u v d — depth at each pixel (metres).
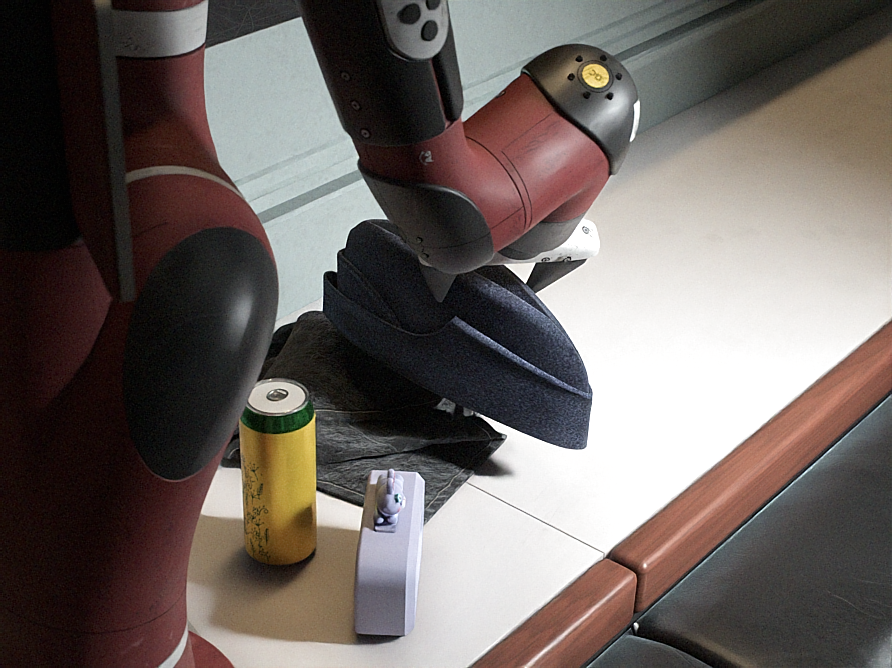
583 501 1.340
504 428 1.433
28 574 0.919
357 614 1.157
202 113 1.049
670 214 1.836
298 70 1.487
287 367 1.428
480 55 1.708
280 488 1.203
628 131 1.051
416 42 0.894
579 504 1.336
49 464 0.892
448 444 1.393
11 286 0.844
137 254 0.893
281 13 1.316
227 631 1.182
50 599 0.921
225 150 1.447
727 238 1.786
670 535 1.298
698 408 1.473
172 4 0.988
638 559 1.269
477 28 1.687
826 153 2.006
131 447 0.878
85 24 0.702
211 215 0.917
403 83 0.907
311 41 0.919
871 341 1.587
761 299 1.662
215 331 0.881
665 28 1.976
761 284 1.692
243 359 0.895
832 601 1.307
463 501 1.334
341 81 0.918
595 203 1.855
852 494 1.441
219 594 1.219
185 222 0.906
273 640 1.175
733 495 1.358
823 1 2.344
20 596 0.929
